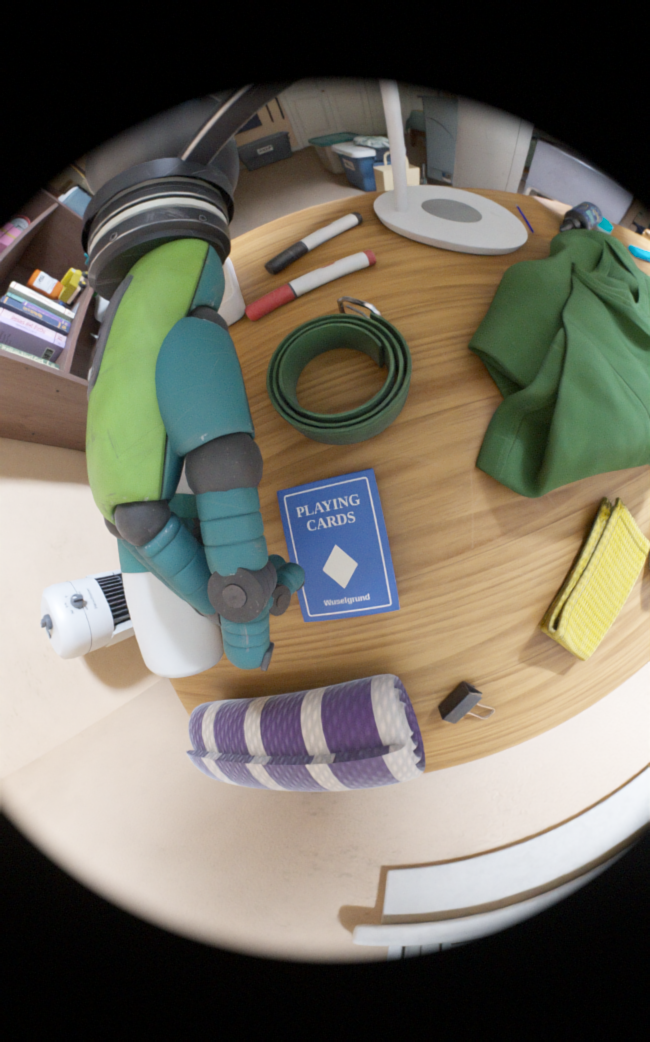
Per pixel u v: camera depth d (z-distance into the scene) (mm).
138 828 99
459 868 54
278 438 189
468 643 163
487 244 128
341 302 146
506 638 157
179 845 95
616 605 118
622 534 118
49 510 434
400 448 171
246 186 1079
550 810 69
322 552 164
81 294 327
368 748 113
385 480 174
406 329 167
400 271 164
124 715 399
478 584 162
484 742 157
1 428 246
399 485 172
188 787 202
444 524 166
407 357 137
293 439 186
